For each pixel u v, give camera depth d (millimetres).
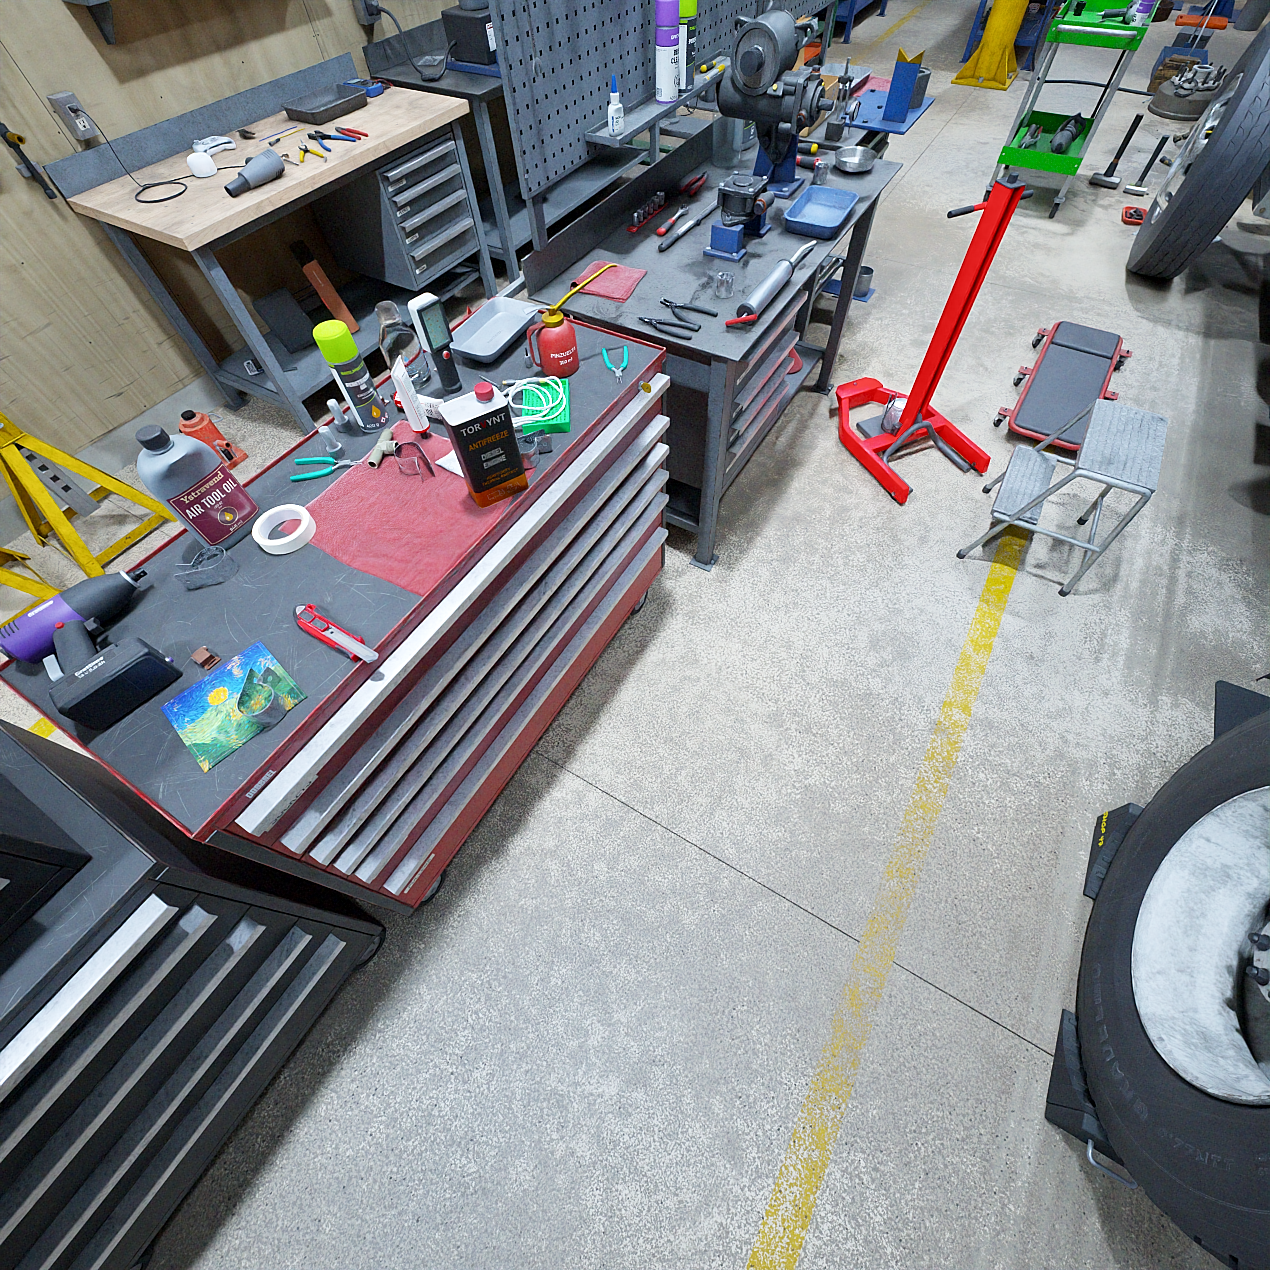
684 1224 1277
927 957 1539
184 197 2142
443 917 1625
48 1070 785
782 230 1867
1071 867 1649
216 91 2426
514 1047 1459
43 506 2165
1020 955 1535
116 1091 877
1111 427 1907
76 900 787
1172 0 6469
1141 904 1387
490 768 1443
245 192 2151
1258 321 3073
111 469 2659
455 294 3462
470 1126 1378
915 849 1687
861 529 2362
